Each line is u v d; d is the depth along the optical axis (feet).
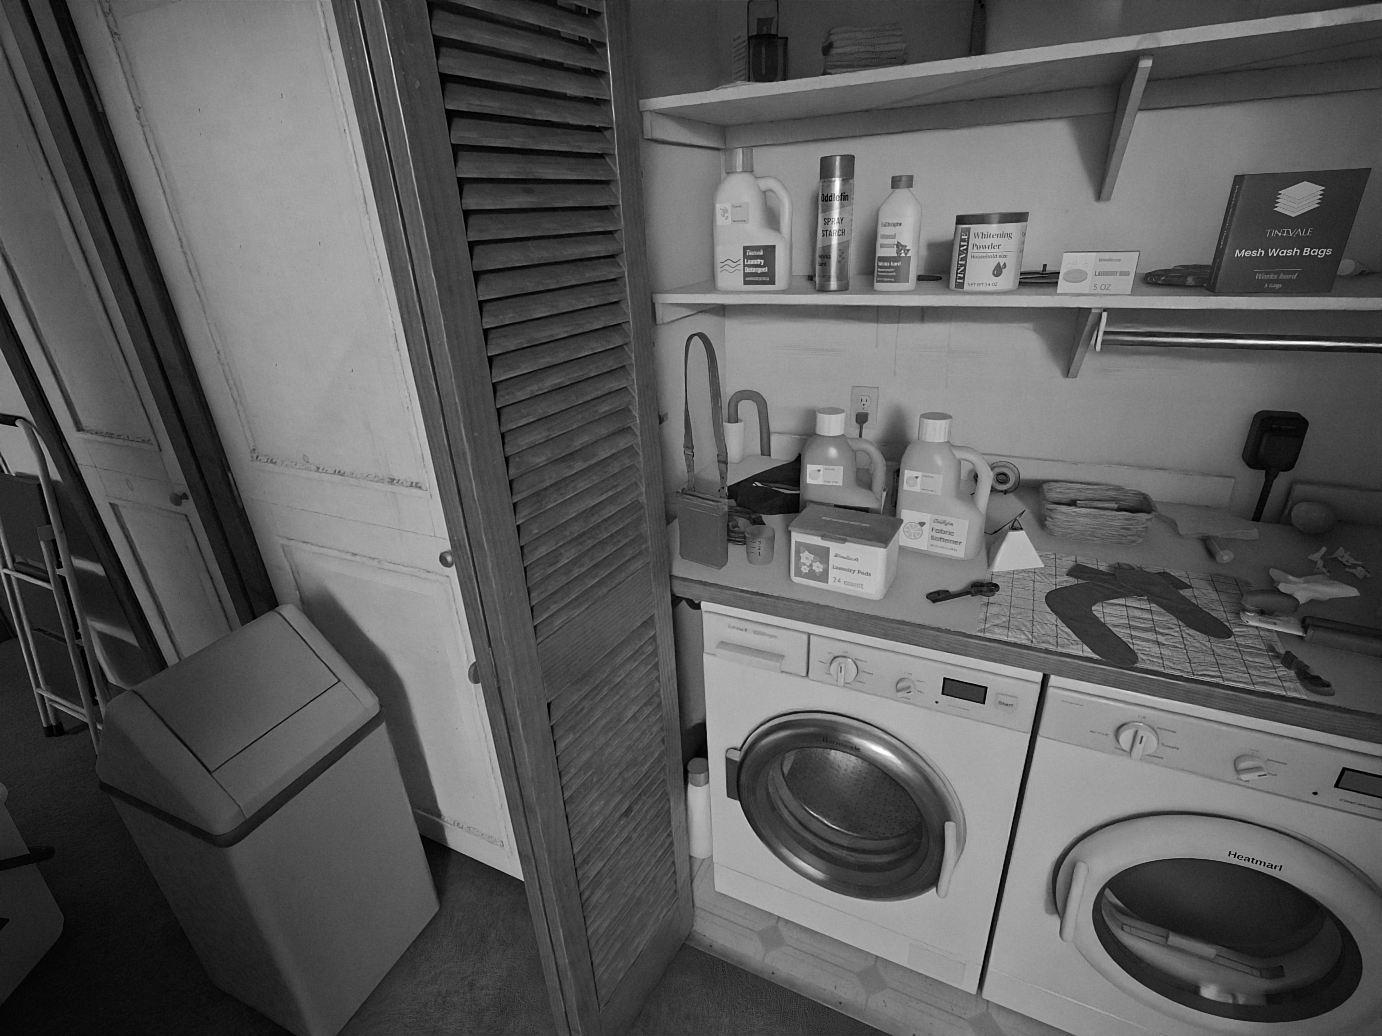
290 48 3.325
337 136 3.434
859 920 4.824
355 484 4.436
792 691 4.251
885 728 4.085
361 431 4.235
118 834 6.274
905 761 3.939
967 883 4.251
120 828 6.337
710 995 4.747
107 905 5.608
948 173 4.832
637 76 4.248
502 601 2.759
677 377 5.327
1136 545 4.335
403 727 5.459
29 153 4.592
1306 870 3.151
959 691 3.717
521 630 2.889
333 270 3.792
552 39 2.530
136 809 4.042
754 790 4.558
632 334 3.175
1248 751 3.179
